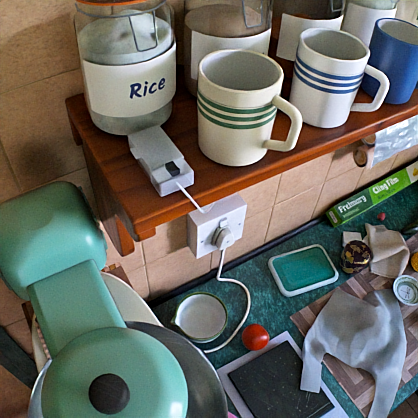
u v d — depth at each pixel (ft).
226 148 1.305
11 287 1.376
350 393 2.833
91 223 1.426
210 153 1.359
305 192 3.402
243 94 1.134
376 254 3.586
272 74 1.280
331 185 3.588
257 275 3.522
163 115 1.459
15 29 1.299
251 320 3.241
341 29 1.799
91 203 2.149
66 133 1.752
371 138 2.723
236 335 3.152
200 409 1.635
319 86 1.388
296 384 2.830
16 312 2.446
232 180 1.334
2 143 1.602
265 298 3.377
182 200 1.270
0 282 2.174
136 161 1.374
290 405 2.724
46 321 1.252
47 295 1.313
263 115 1.215
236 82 1.390
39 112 1.600
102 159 1.376
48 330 1.233
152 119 1.424
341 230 3.875
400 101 1.661
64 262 1.368
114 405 0.933
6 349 2.605
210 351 3.037
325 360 3.015
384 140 2.771
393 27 1.631
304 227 3.837
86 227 1.402
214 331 3.104
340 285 3.468
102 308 1.296
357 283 3.484
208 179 1.331
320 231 3.859
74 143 1.815
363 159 3.119
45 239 1.328
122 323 1.279
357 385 2.874
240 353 3.052
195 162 1.380
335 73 1.329
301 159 1.461
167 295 3.318
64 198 1.447
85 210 1.453
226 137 1.269
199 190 1.298
